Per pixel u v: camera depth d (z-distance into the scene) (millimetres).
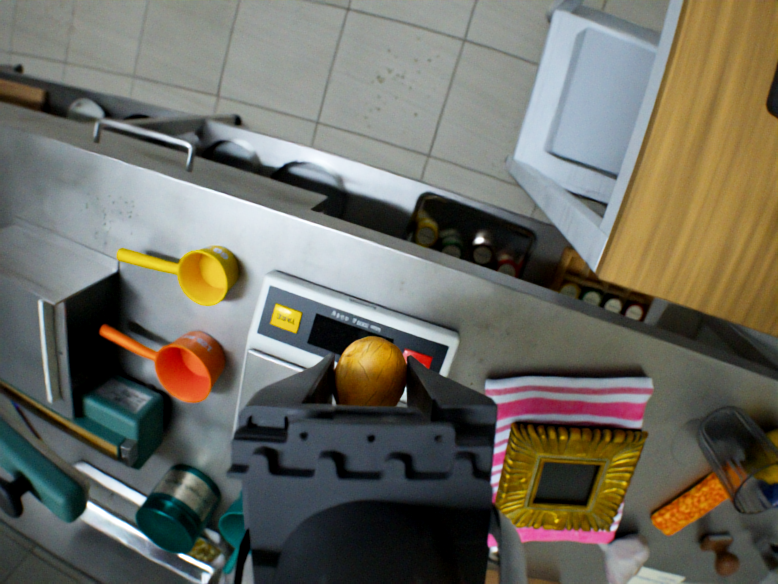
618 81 875
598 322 392
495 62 1133
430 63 1163
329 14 1161
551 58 974
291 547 113
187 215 428
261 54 1227
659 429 416
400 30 1147
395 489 124
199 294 426
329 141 1279
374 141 1258
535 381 407
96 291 481
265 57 1228
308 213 428
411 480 125
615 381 392
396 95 1207
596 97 896
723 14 287
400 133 1239
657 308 1047
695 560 469
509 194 1241
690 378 393
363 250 409
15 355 428
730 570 402
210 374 436
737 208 335
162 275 456
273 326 414
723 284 358
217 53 1245
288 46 1208
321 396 179
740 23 286
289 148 1081
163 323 476
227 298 450
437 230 1044
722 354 400
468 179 1248
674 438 416
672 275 365
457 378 434
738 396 389
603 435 390
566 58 967
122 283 470
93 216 449
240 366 475
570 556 494
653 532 462
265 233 420
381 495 124
